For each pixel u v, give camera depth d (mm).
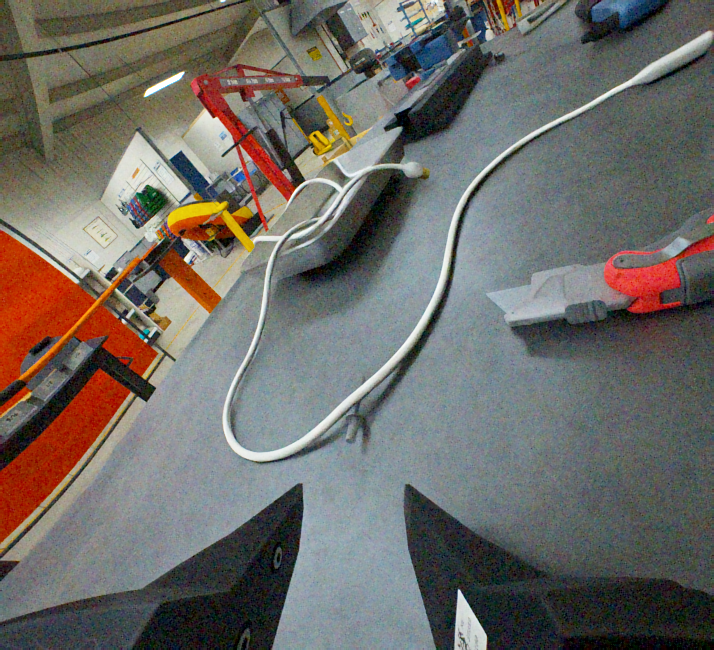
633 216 170
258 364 285
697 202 151
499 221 237
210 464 228
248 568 62
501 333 171
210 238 5103
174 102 8482
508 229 225
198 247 5854
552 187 230
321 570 133
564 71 383
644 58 290
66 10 4823
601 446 110
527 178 256
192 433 271
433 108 472
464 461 137
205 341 396
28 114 5440
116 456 329
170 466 255
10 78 4824
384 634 104
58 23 4871
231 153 8515
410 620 103
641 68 280
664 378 111
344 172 485
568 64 394
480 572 62
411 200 341
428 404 167
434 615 77
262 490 185
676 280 114
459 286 213
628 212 174
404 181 390
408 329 212
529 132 311
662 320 125
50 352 1066
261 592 68
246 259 366
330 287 306
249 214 5058
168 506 220
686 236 114
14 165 6023
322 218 339
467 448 140
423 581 86
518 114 358
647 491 93
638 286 122
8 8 3939
